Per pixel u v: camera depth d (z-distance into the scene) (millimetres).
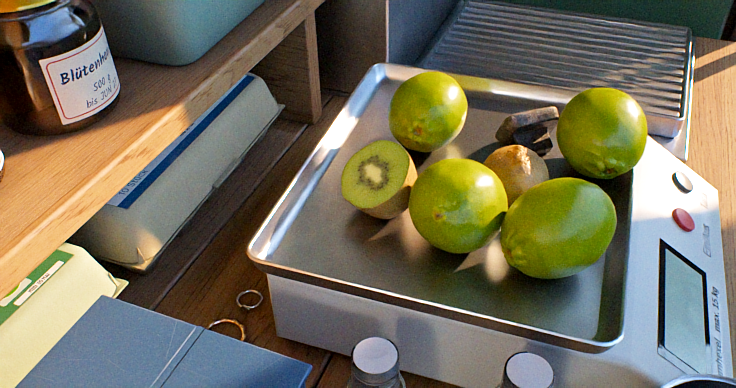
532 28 812
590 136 459
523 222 386
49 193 391
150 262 515
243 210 609
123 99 471
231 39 539
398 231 454
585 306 399
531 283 414
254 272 549
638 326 398
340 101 750
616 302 390
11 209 381
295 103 704
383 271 425
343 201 480
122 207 504
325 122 718
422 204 403
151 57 500
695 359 407
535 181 452
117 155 419
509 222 395
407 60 769
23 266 364
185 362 341
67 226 388
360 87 577
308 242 448
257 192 629
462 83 589
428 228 404
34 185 397
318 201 481
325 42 720
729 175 630
